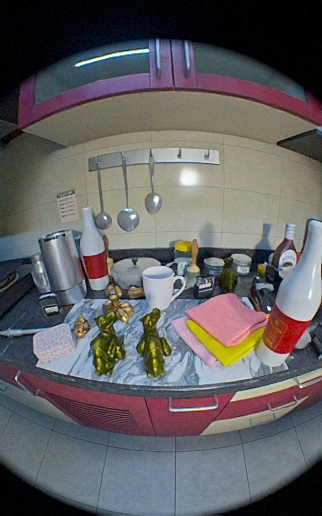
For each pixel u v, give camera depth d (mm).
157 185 621
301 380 347
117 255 757
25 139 473
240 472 444
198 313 390
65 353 320
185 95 252
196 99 266
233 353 289
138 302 500
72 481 402
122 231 722
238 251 720
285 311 217
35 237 737
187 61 156
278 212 629
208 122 403
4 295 427
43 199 641
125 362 314
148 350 264
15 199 628
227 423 522
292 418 636
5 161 513
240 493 334
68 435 660
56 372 279
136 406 393
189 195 635
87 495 347
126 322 423
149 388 263
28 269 592
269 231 679
